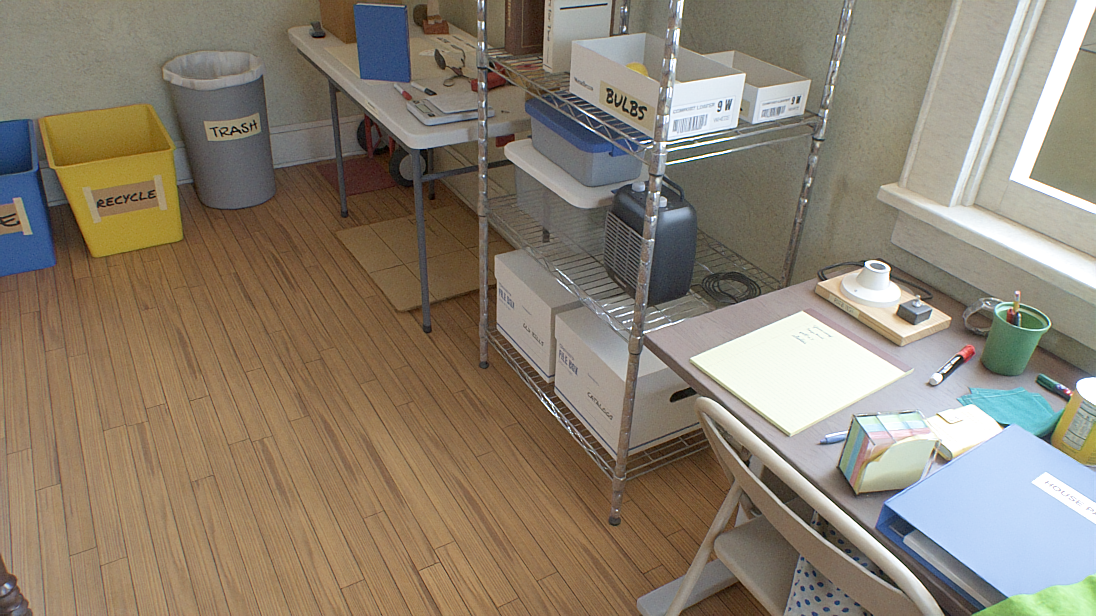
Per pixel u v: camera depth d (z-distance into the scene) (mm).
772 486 1746
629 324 2028
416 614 1773
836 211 1777
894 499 1026
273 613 1761
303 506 2021
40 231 2835
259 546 1912
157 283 2864
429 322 2655
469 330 2697
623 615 1792
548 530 1988
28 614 1699
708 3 1959
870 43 1597
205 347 2559
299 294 2841
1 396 2324
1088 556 960
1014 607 898
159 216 3025
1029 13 1336
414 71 2620
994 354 1328
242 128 3196
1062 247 1398
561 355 2094
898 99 1574
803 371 1310
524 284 2176
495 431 2283
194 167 3291
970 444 1158
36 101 3142
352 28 2842
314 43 2846
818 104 1746
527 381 2479
